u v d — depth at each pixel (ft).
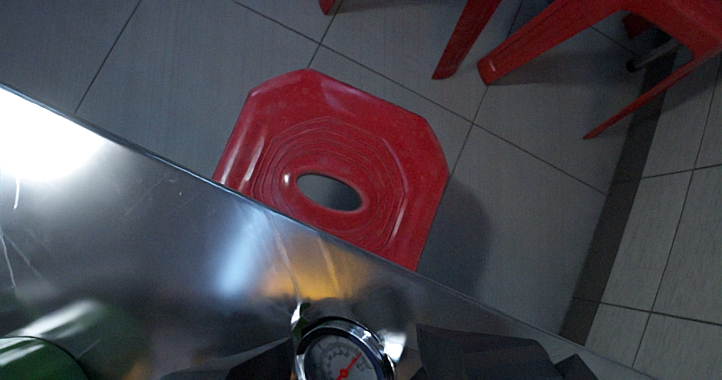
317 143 1.851
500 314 0.868
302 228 0.822
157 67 3.204
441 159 1.930
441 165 1.924
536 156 3.625
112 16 3.186
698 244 2.603
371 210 1.857
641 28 3.698
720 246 2.444
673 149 3.165
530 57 3.099
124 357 0.749
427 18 3.586
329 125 1.864
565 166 3.654
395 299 0.836
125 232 0.771
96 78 3.125
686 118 3.161
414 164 1.904
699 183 2.795
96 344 0.744
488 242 3.477
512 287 3.473
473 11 2.751
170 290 0.773
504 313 0.874
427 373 0.676
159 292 0.770
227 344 0.780
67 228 0.755
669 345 2.483
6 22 3.053
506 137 3.591
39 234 0.746
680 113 3.245
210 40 3.287
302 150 1.838
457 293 0.862
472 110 3.568
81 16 3.149
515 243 3.514
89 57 3.131
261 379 0.592
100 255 0.760
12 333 0.722
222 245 0.796
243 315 0.789
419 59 3.538
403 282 0.842
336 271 0.824
